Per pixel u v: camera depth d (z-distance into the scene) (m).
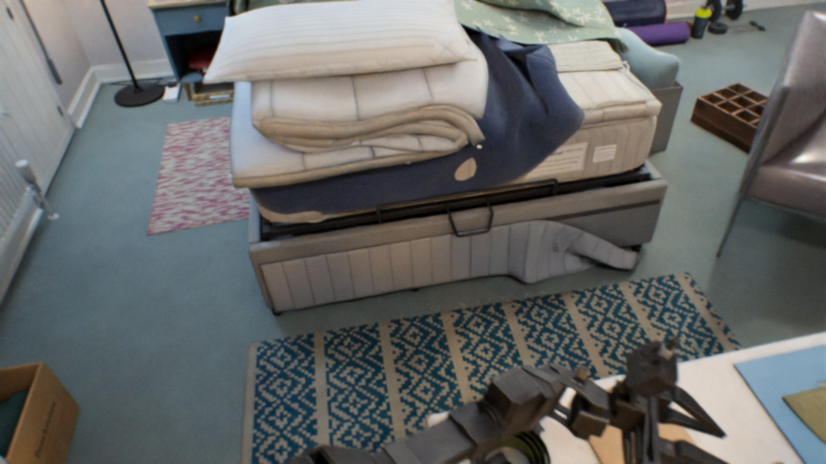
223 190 2.615
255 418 1.760
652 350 0.608
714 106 2.821
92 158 2.834
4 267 2.210
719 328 1.972
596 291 2.112
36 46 2.770
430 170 1.818
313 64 1.564
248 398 1.810
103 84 3.412
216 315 2.069
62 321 2.064
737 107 2.821
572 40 2.220
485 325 2.003
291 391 1.826
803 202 1.935
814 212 1.939
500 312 2.047
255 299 2.122
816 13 2.167
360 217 1.917
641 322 2.000
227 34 1.731
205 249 2.328
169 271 2.240
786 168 1.921
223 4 2.927
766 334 1.952
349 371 1.877
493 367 1.876
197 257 2.294
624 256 2.148
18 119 2.483
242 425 1.743
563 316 2.028
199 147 2.883
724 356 1.009
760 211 2.428
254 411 1.777
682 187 2.561
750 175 1.977
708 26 3.785
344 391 1.821
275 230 1.878
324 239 1.879
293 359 1.918
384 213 1.929
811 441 0.881
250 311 2.079
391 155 1.649
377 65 1.576
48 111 2.757
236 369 1.895
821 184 1.883
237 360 1.921
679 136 2.866
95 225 2.455
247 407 1.787
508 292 2.119
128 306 2.110
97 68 3.374
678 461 0.649
